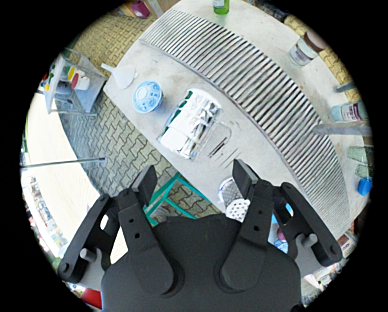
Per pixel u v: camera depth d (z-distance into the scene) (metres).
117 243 2.150
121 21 0.778
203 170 0.361
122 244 2.079
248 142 0.313
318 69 0.182
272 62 0.208
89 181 1.724
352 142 0.204
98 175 1.589
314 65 0.183
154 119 0.349
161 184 1.325
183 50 0.266
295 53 0.167
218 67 0.247
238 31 0.213
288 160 0.273
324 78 0.185
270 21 0.166
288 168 0.297
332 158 0.231
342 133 0.131
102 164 1.493
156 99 0.268
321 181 0.258
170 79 0.305
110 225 0.059
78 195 2.073
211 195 0.378
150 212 0.915
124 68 0.281
